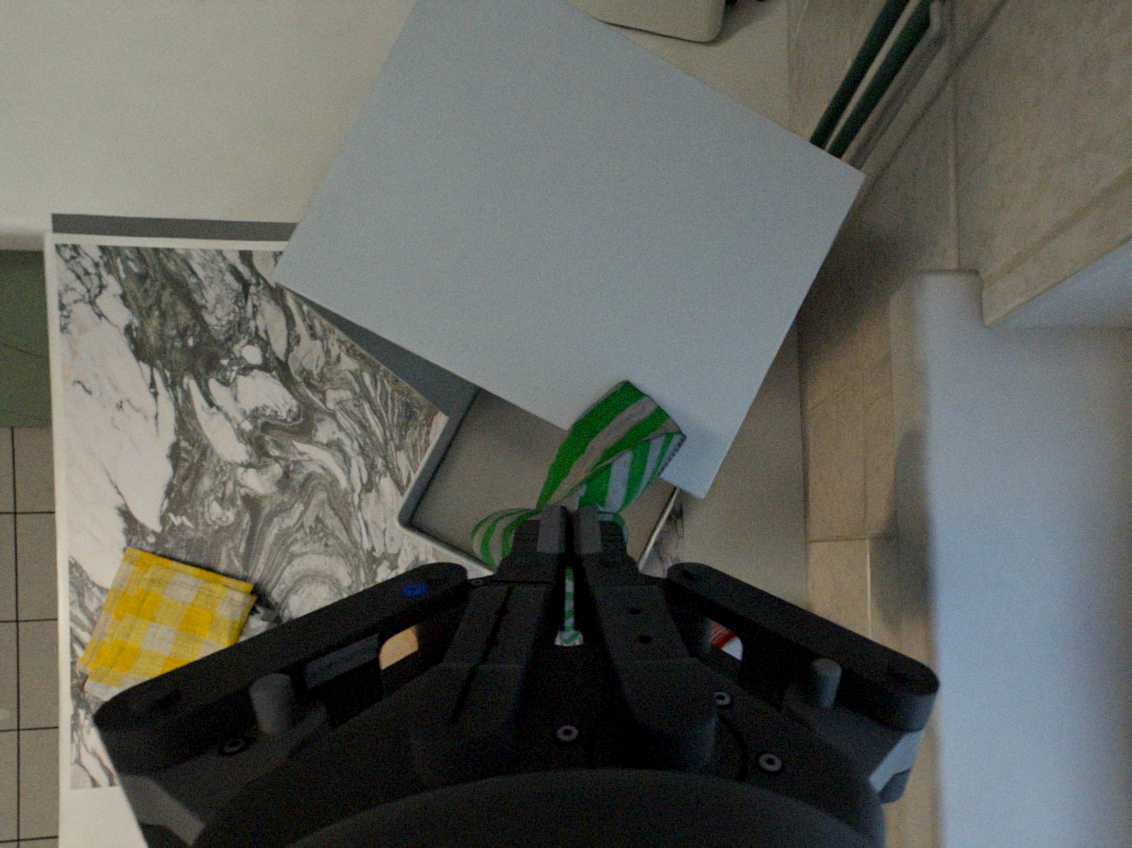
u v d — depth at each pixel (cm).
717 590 11.8
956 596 24.3
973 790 24.3
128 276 45.4
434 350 21.9
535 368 22.2
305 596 46.1
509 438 45.8
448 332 21.9
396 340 21.8
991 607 24.5
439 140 22.0
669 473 22.5
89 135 45.4
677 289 22.6
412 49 22.0
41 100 45.2
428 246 21.9
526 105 22.3
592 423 21.8
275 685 8.1
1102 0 18.6
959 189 26.0
